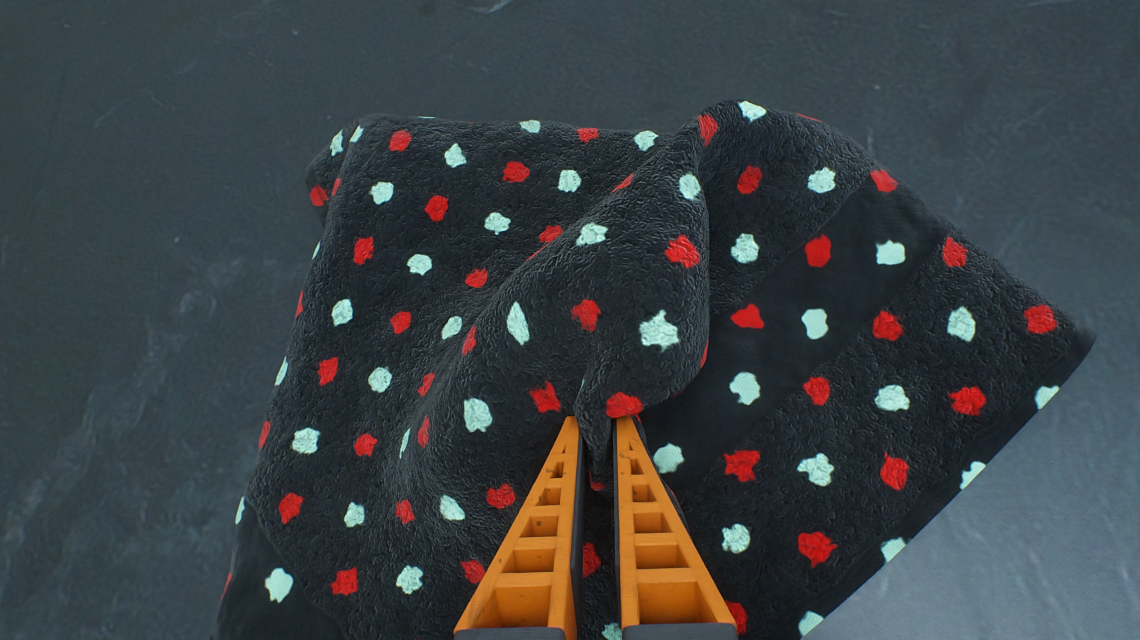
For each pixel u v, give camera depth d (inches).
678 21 12.40
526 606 5.66
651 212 7.58
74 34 15.99
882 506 8.25
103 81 15.05
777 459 8.41
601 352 7.59
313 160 12.15
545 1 13.30
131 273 12.59
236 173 13.09
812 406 8.53
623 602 5.29
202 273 12.25
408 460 8.99
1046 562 7.92
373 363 10.16
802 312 8.87
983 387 8.44
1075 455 8.30
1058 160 9.87
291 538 9.27
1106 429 8.35
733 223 9.08
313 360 10.16
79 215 13.49
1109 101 10.09
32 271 13.12
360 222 10.62
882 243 8.84
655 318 7.26
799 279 8.93
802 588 8.13
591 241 7.61
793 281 8.94
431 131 11.03
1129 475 8.10
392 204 10.66
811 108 11.08
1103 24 10.63
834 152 8.85
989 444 8.30
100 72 15.20
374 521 9.35
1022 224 9.60
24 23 16.58
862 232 8.85
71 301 12.61
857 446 8.40
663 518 6.25
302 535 9.30
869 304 8.81
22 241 13.51
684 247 7.43
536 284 7.79
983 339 8.52
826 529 8.25
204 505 10.38
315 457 9.70
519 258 10.42
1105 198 9.51
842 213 8.85
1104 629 7.56
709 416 8.49
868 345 8.75
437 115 12.65
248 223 12.51
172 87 14.50
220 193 12.96
